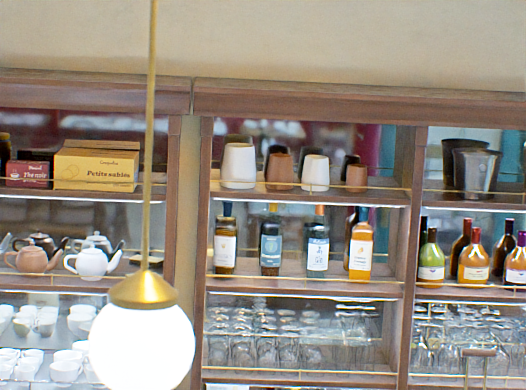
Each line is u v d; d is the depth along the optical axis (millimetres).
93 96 4203
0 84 4159
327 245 4475
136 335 2315
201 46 4478
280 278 4406
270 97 4209
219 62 4491
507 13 4506
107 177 4330
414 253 4396
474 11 4499
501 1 4497
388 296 4428
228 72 4499
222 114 4258
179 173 4558
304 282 4495
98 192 4315
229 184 4391
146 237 2362
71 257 4443
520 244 4516
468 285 4442
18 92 4188
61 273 4521
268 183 4342
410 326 4444
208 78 4436
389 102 4228
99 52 4465
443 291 4474
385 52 4511
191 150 4544
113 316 2344
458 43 4518
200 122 4527
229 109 4249
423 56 4520
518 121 4299
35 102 4219
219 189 4362
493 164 4393
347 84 4482
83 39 4454
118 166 4323
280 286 4426
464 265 4521
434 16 4496
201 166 4305
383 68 4522
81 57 4465
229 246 4442
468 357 4307
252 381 4463
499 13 4505
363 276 4507
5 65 4458
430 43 4513
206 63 4489
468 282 4521
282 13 4469
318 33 4488
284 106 4242
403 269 4456
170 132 4271
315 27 4484
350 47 4502
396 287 4494
